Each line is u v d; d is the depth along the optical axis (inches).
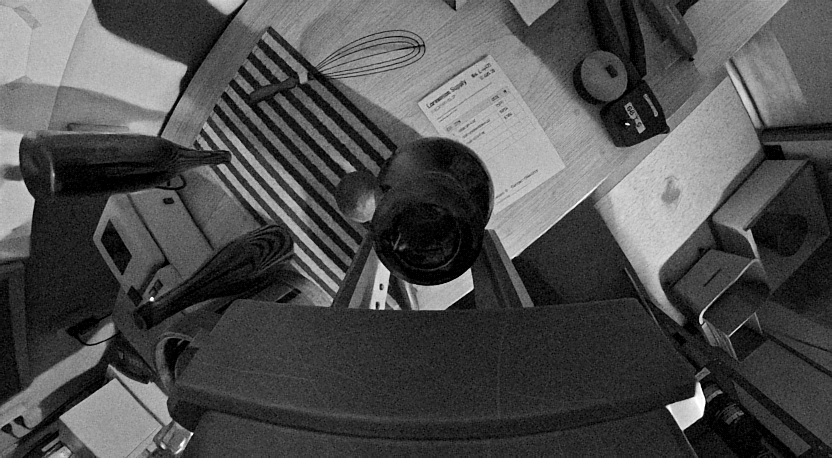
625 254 51.49
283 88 15.89
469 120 15.82
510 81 15.02
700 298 40.70
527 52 14.51
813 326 29.80
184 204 19.27
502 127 15.72
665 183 47.11
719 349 42.83
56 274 16.53
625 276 52.70
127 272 14.58
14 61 6.45
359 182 14.04
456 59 15.06
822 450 14.47
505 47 14.58
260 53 15.77
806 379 26.25
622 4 12.39
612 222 50.30
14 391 17.83
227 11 14.91
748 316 31.13
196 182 18.65
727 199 45.91
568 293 54.79
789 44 26.88
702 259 46.21
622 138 13.88
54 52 7.66
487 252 3.67
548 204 16.54
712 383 29.87
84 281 20.57
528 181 16.30
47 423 29.31
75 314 21.36
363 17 14.85
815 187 33.68
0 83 6.44
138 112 15.06
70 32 7.72
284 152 17.27
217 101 16.94
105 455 24.39
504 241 17.36
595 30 13.22
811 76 26.54
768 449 24.55
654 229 49.56
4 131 7.62
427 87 15.63
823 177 32.15
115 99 12.73
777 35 27.73
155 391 36.54
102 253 14.59
